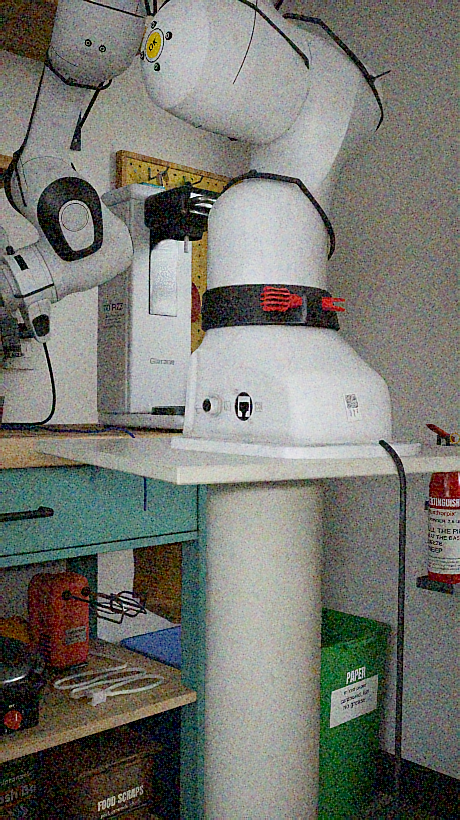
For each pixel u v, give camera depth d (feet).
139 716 4.155
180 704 4.342
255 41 2.151
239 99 2.196
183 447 2.246
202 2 2.105
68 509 3.847
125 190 4.545
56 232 3.489
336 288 6.808
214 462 1.803
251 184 2.305
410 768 6.253
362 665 6.016
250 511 2.273
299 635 2.302
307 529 2.312
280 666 2.279
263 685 2.274
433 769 6.111
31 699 3.792
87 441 2.587
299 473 1.831
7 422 5.292
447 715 6.025
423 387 6.183
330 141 2.356
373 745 6.183
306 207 2.281
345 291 6.737
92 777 4.253
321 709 5.737
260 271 2.254
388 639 6.423
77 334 5.645
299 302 2.207
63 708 4.143
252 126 2.309
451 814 5.980
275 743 2.279
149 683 4.531
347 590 6.729
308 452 1.943
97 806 4.286
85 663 4.803
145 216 4.477
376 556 6.511
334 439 2.029
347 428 2.045
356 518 6.659
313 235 2.301
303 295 2.208
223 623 2.320
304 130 2.362
